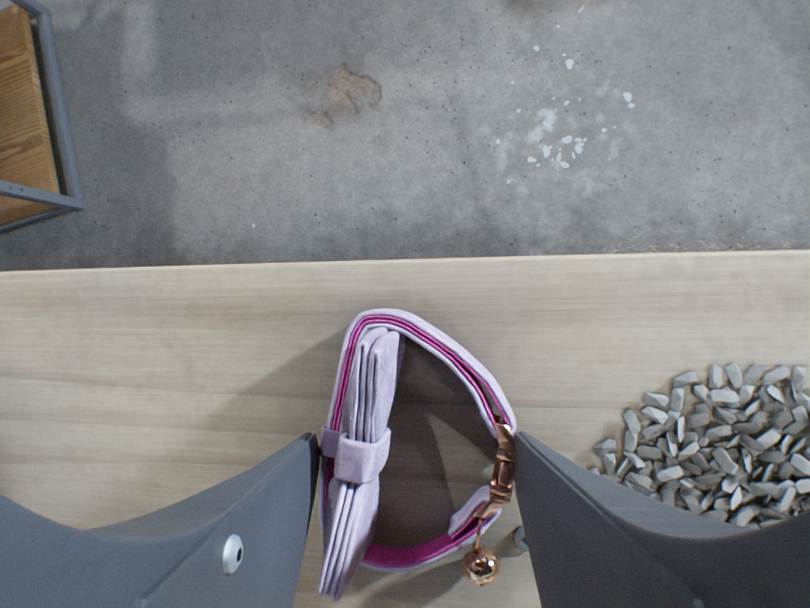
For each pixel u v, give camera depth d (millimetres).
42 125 1155
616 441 151
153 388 178
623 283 150
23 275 186
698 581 57
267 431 171
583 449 153
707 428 146
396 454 163
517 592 157
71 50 1204
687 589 59
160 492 178
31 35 1172
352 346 153
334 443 145
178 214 1163
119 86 1183
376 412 139
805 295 141
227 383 173
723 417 143
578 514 93
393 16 1065
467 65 1040
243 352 171
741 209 956
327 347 166
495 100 1032
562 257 153
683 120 970
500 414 157
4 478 190
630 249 994
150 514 82
